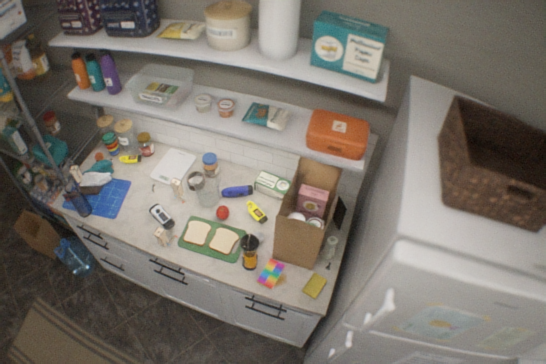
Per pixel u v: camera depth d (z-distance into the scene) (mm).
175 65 1435
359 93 963
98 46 1151
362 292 878
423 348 1008
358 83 973
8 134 1617
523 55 816
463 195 675
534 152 750
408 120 915
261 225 1589
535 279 613
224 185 1722
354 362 1394
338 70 992
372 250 948
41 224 2387
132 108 1382
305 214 1559
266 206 1652
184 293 1935
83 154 2309
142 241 1523
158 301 2259
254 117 1294
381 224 931
